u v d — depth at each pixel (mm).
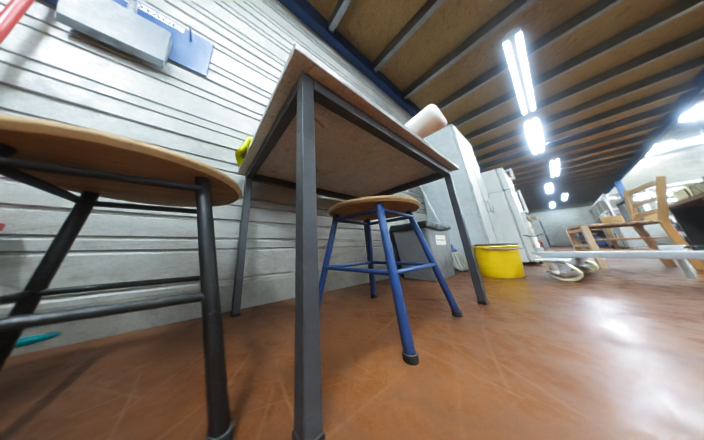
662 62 2002
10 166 193
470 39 1684
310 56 314
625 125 2913
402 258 1236
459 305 611
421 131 549
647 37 1750
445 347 358
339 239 1041
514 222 1849
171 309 546
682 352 317
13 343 285
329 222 1029
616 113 2651
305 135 291
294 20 1352
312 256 239
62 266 448
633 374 269
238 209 742
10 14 470
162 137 648
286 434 198
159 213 587
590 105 2496
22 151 209
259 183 830
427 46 1762
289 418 217
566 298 647
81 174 219
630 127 3132
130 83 632
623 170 4771
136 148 216
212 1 940
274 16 1219
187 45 785
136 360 350
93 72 580
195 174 284
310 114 313
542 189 6265
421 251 1133
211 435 184
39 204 452
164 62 682
